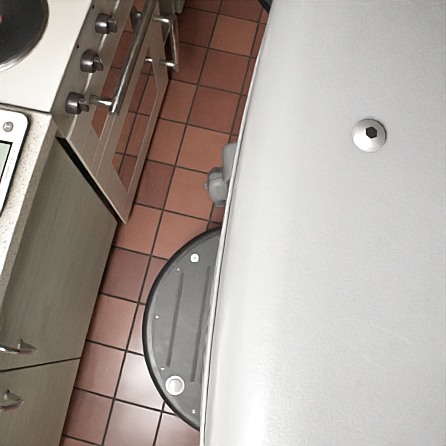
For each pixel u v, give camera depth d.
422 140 0.101
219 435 0.096
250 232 0.102
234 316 0.100
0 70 0.763
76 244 1.107
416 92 0.103
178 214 1.635
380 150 0.100
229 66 1.751
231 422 0.094
